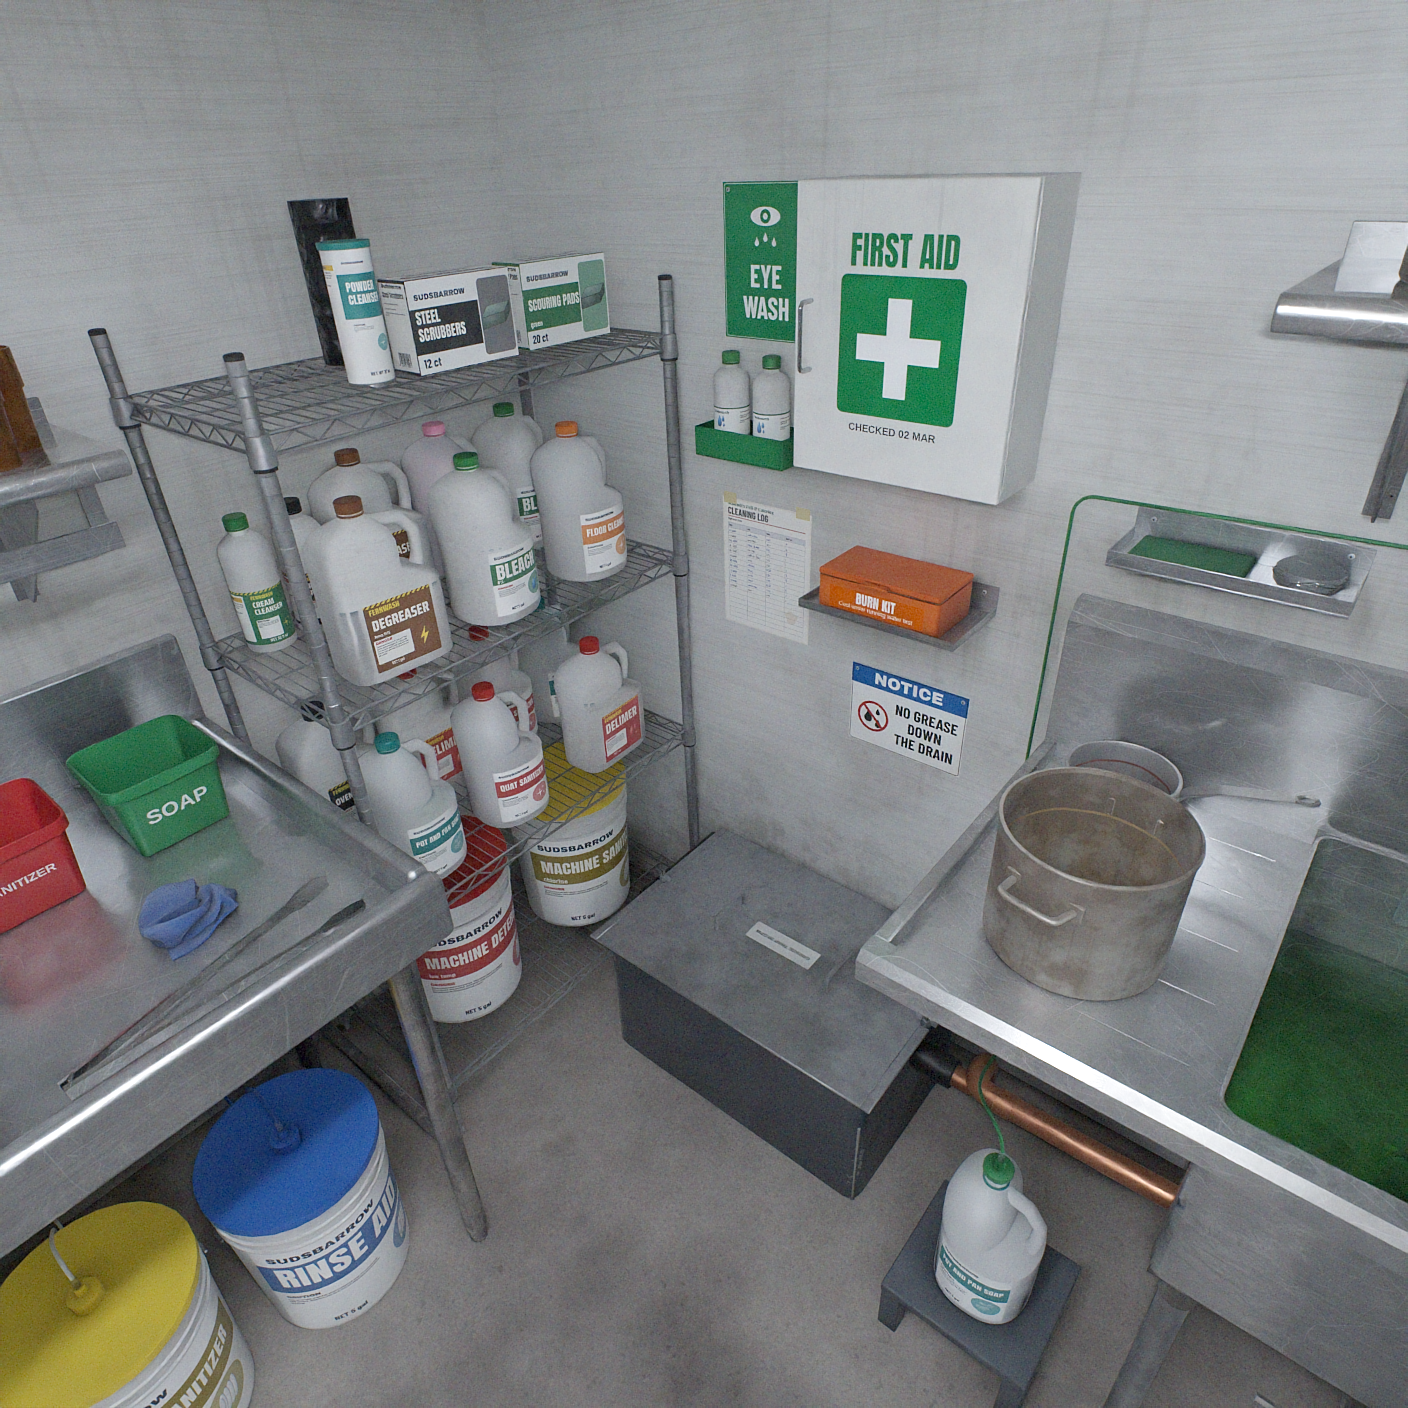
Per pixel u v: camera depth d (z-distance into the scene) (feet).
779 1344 5.202
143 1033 3.749
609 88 5.262
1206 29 3.460
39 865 4.288
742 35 4.628
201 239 4.799
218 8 4.527
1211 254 3.762
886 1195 5.923
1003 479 4.322
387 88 5.294
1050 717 4.995
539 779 6.079
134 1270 4.514
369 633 4.731
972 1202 4.587
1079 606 4.679
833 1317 5.313
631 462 6.460
